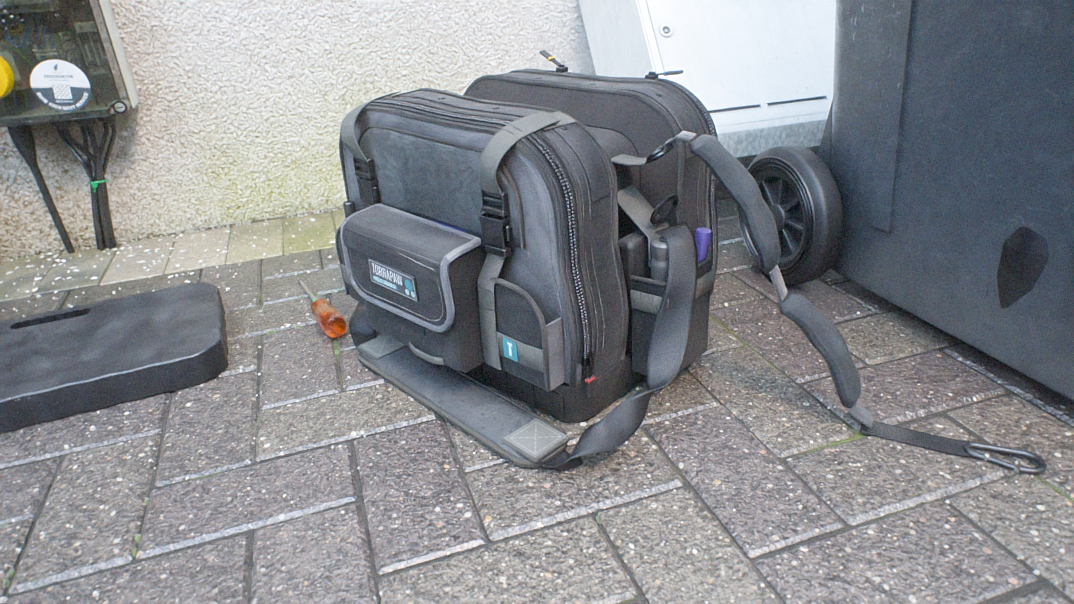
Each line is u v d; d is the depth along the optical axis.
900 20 0.794
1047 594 0.548
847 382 0.710
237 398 0.855
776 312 0.973
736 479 0.678
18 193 1.288
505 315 0.719
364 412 0.812
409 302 0.759
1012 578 0.563
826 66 1.252
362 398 0.838
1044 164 0.684
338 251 0.918
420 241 0.728
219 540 0.651
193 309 0.985
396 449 0.750
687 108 0.805
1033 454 0.679
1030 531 0.603
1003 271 0.751
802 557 0.592
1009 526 0.609
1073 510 0.622
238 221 1.429
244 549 0.636
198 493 0.705
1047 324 0.724
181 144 1.341
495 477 0.700
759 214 0.685
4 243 1.311
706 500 0.657
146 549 0.642
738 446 0.721
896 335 0.902
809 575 0.575
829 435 0.732
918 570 0.574
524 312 0.694
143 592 0.599
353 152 0.827
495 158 0.657
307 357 0.935
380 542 0.632
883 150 0.865
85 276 1.225
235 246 1.317
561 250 0.672
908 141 0.832
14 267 1.281
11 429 0.817
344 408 0.822
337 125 1.418
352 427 0.788
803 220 0.962
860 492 0.655
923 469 0.678
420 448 0.749
